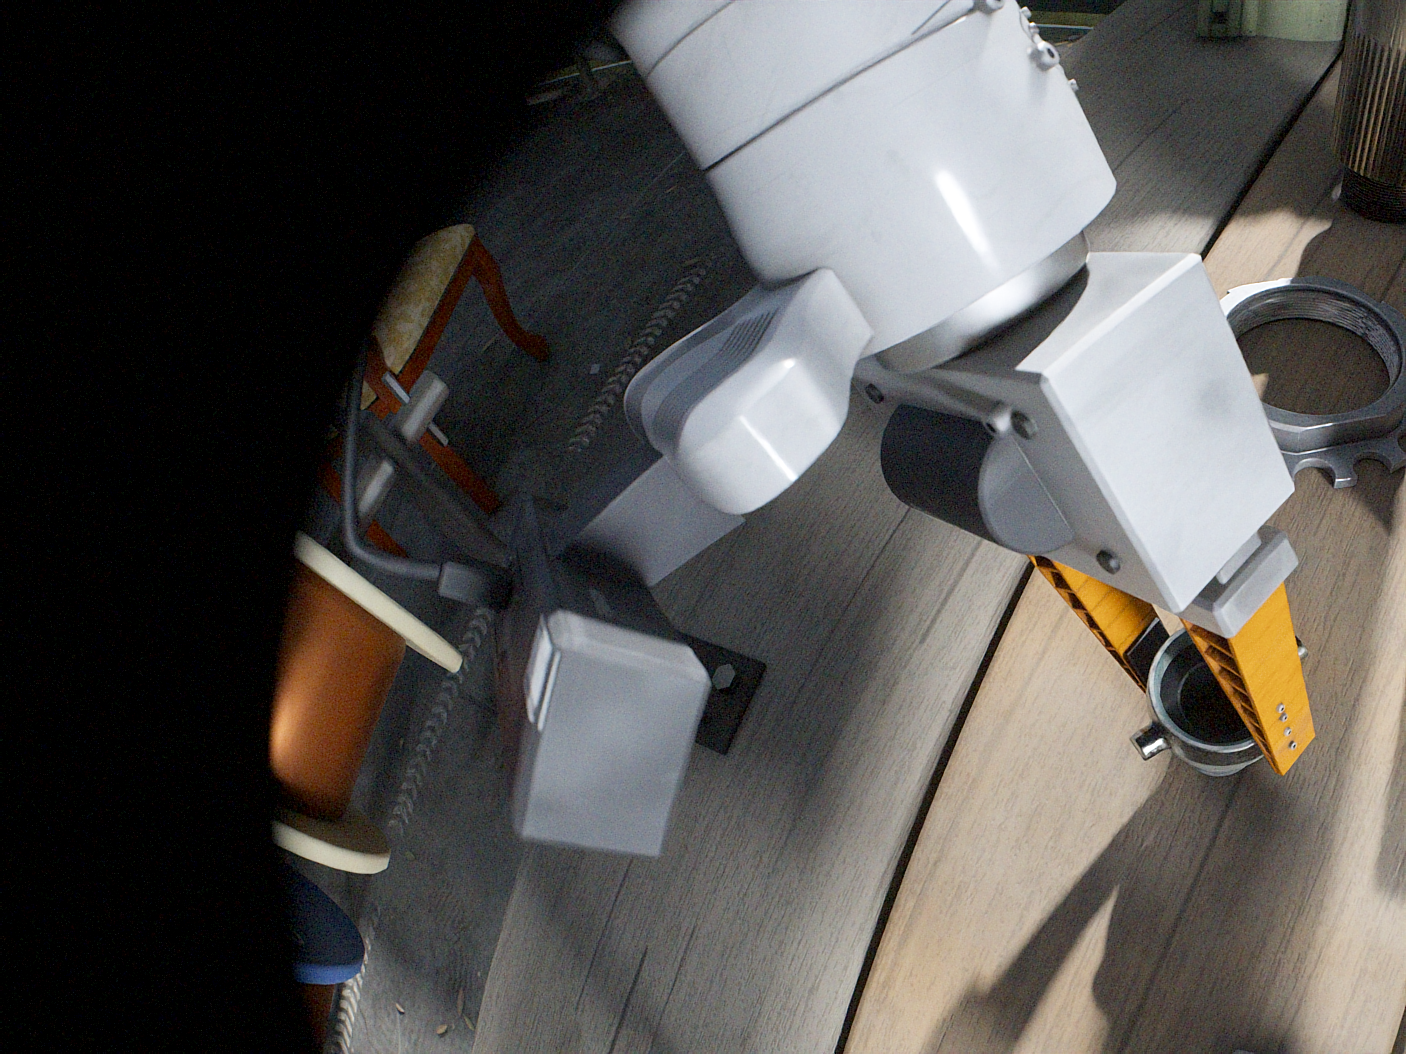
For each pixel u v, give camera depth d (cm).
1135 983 30.9
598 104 164.1
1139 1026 30.5
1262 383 39.2
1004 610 35.0
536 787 8.9
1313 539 36.8
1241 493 19.0
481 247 94.2
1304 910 32.2
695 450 10.9
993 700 33.5
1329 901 32.4
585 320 132.5
